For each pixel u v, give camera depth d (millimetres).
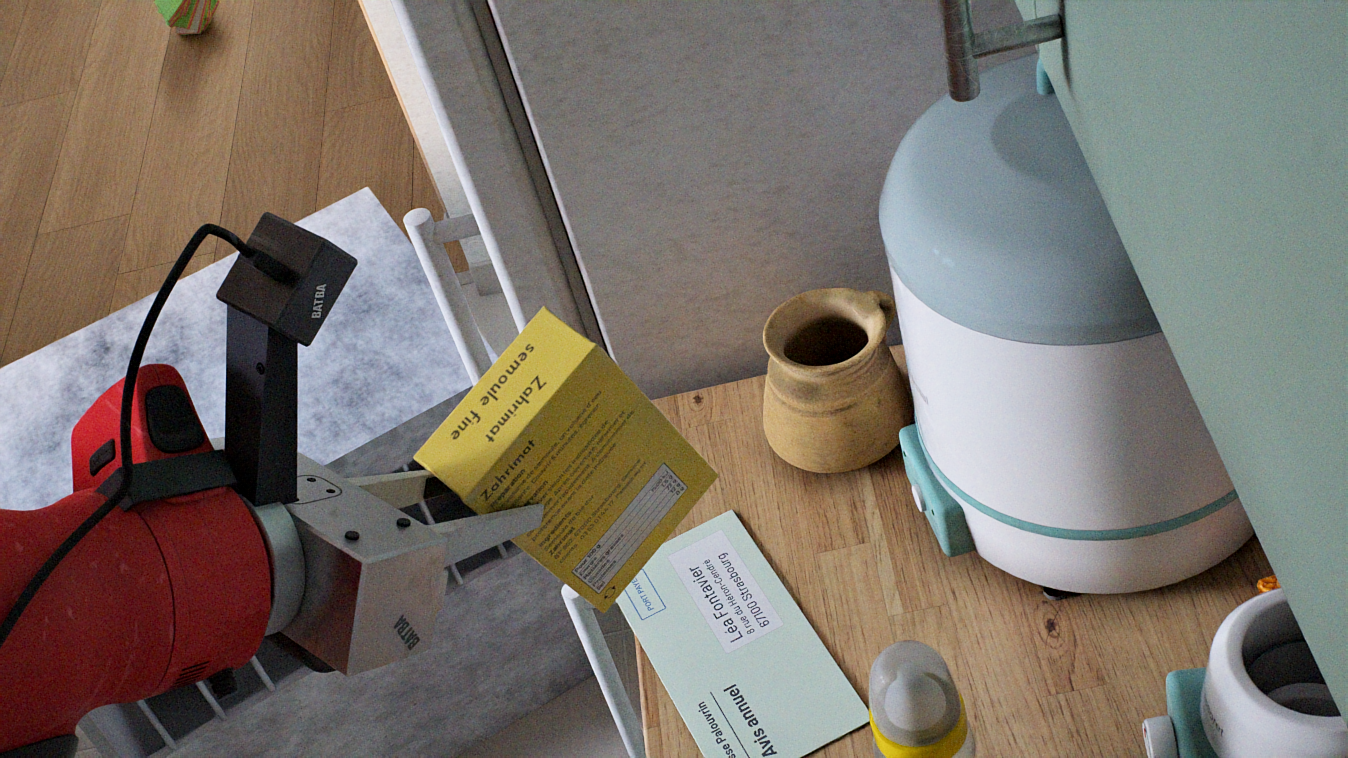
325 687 2146
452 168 2842
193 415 734
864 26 1219
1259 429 493
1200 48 463
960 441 1125
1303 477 458
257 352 714
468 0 1189
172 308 2200
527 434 830
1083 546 1131
